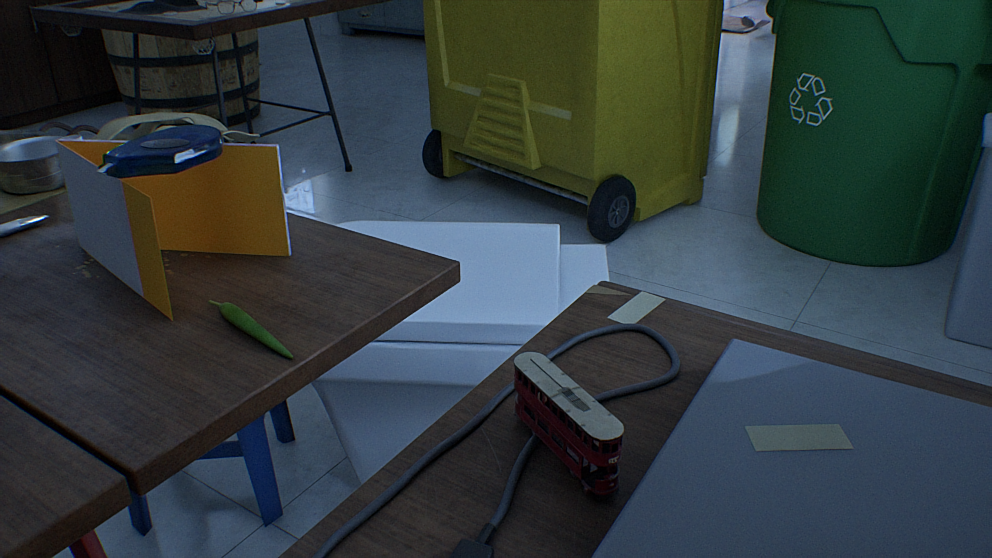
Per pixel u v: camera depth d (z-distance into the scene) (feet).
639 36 7.162
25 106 11.714
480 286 3.833
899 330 6.242
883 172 6.773
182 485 4.756
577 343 1.556
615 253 7.575
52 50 11.839
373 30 18.649
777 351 1.374
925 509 1.025
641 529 1.007
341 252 1.948
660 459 1.127
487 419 1.344
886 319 6.399
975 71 6.349
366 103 12.656
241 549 4.296
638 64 7.292
